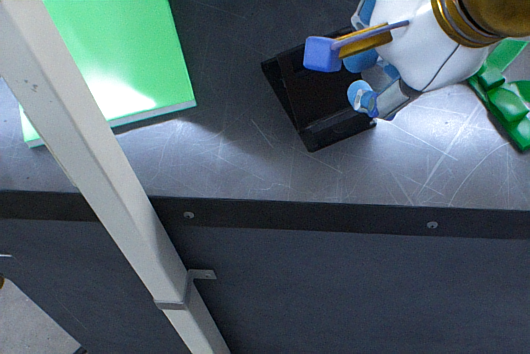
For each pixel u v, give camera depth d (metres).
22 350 1.669
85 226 0.703
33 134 0.653
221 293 0.837
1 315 1.705
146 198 0.623
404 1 0.411
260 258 0.745
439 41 0.413
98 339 1.020
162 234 0.672
